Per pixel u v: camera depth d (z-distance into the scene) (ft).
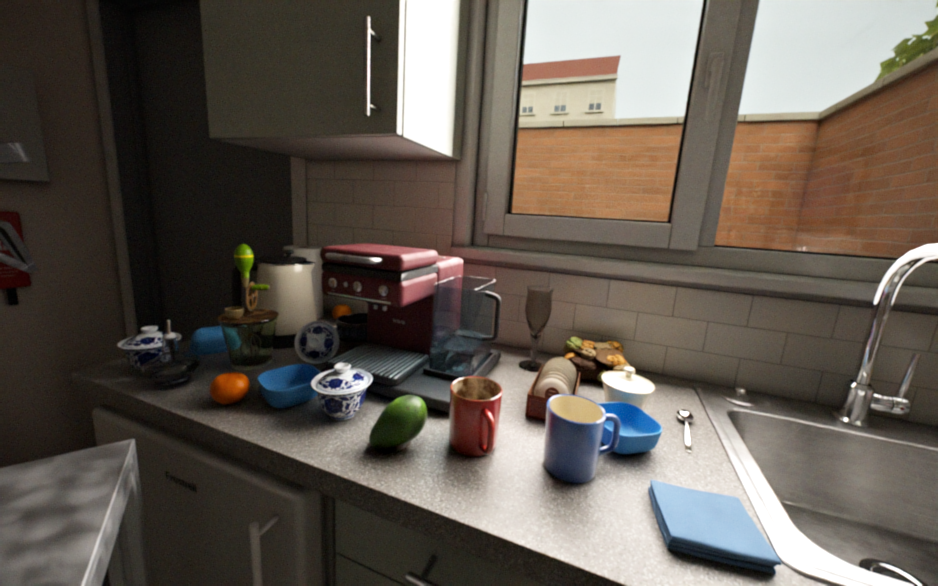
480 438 1.760
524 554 1.320
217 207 5.027
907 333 2.351
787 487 2.380
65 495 1.448
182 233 5.386
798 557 1.331
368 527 1.775
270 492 1.804
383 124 2.355
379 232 3.708
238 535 1.961
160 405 2.064
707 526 1.374
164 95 5.069
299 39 2.490
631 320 2.954
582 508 1.508
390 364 2.438
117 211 5.277
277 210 4.632
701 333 2.783
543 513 1.470
